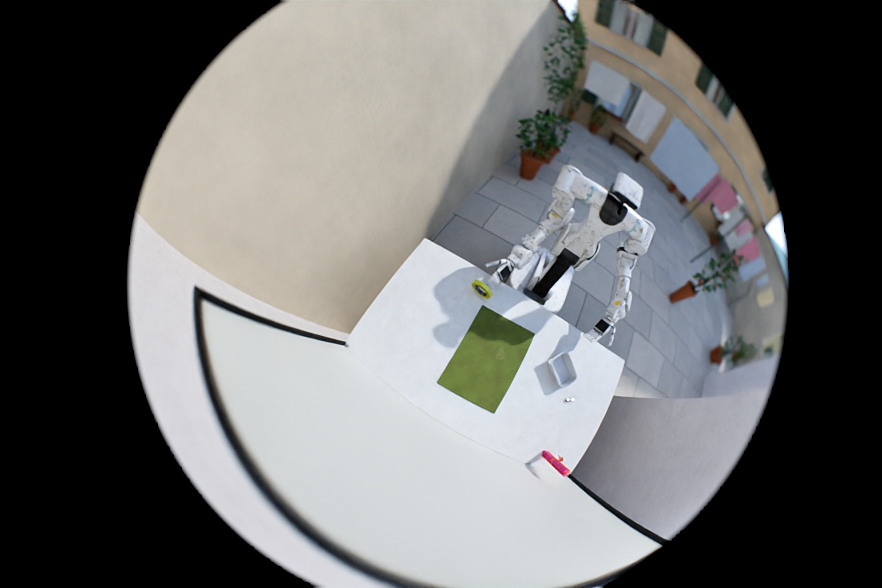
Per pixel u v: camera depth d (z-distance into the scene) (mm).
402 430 509
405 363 900
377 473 246
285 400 247
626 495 275
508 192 2372
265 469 73
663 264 2009
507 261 954
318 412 308
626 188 441
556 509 269
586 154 3122
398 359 907
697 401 278
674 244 2227
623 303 719
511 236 2079
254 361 245
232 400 114
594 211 625
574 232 832
